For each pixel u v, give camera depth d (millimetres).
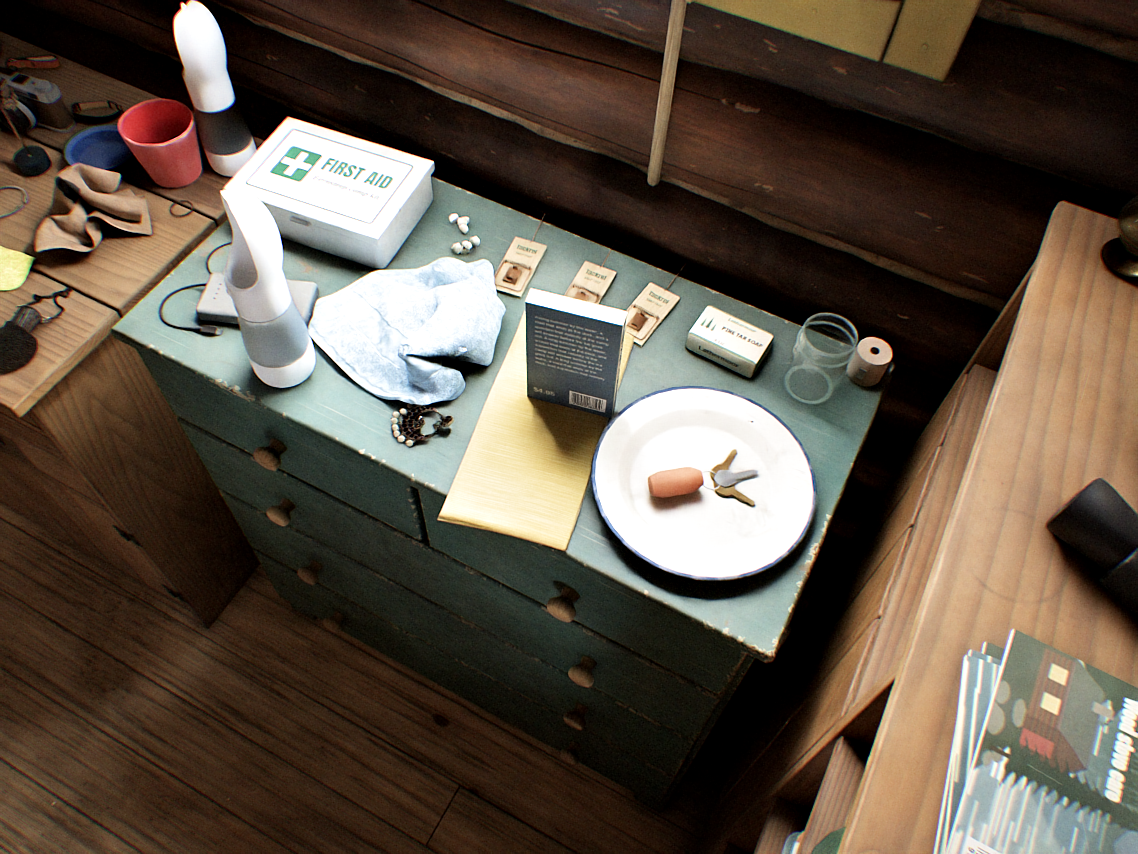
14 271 1304
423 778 1771
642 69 1094
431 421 1086
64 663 1871
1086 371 776
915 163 1014
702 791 1775
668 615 995
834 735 847
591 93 1128
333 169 1221
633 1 996
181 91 1557
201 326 1153
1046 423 745
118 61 1590
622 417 1073
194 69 1264
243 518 1530
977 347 1135
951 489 977
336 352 1118
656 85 1092
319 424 1078
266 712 1830
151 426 1477
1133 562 631
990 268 1042
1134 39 822
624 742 1442
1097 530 643
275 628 1926
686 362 1147
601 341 975
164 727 1808
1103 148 874
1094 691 603
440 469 1050
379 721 1828
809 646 1387
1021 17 861
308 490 1260
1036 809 561
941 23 833
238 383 1107
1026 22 862
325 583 1591
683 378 1133
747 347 1122
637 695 1243
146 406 1446
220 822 1716
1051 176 980
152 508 1570
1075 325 803
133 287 1303
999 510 698
